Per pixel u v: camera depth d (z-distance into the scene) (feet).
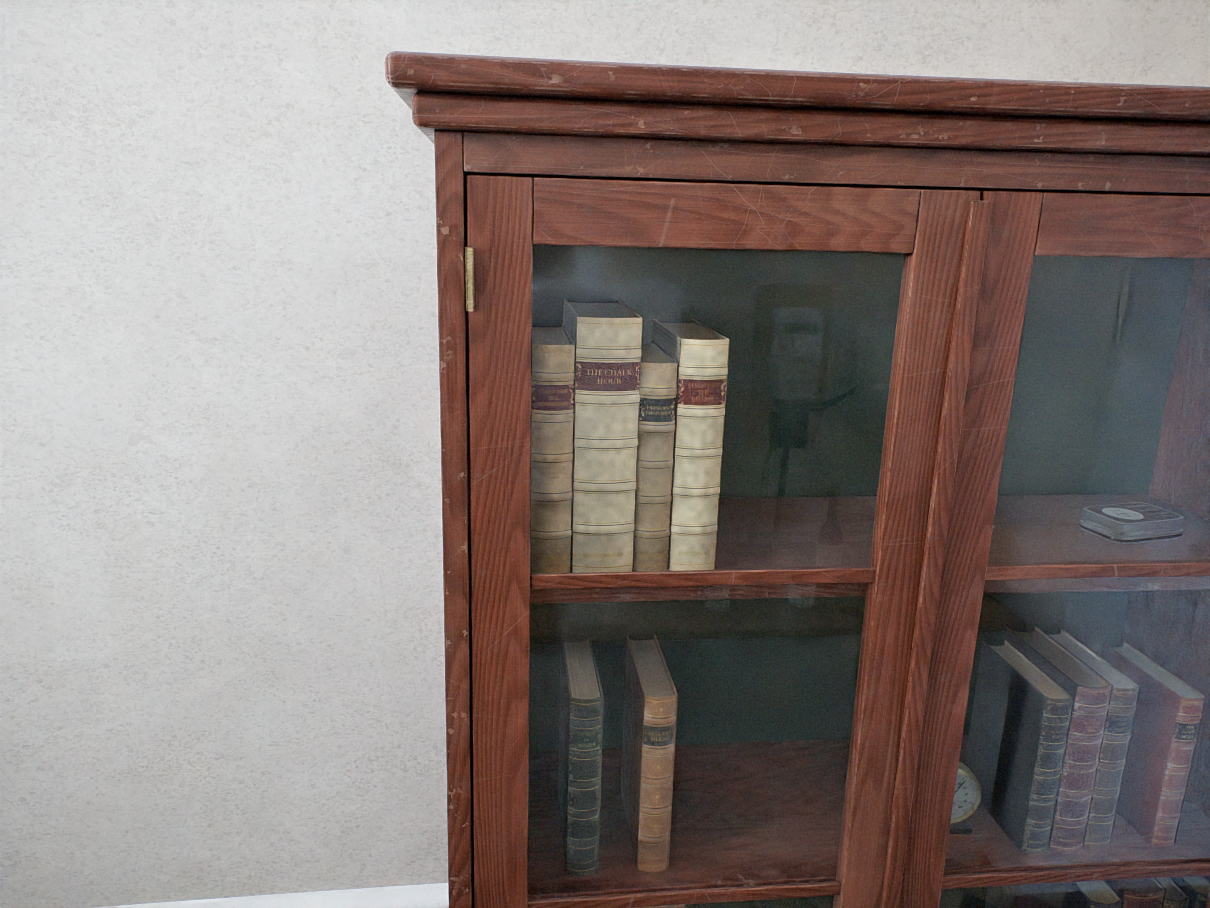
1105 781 3.181
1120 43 3.359
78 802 3.662
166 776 3.678
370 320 3.302
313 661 3.623
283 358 3.301
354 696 3.684
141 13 2.965
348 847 3.862
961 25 3.275
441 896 3.927
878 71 3.283
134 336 3.222
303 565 3.514
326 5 3.020
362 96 3.104
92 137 3.042
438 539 3.551
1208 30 3.385
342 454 3.418
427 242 3.254
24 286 3.138
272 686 3.630
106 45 2.978
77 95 3.005
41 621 3.452
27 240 3.102
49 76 2.982
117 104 3.025
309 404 3.355
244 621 3.546
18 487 3.312
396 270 3.266
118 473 3.340
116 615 3.479
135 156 3.072
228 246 3.180
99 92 3.010
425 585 3.595
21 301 3.149
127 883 3.782
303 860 3.853
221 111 3.066
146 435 3.316
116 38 2.976
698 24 3.170
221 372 3.289
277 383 3.322
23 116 3.004
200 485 3.387
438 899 3.919
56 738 3.581
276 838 3.810
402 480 3.472
